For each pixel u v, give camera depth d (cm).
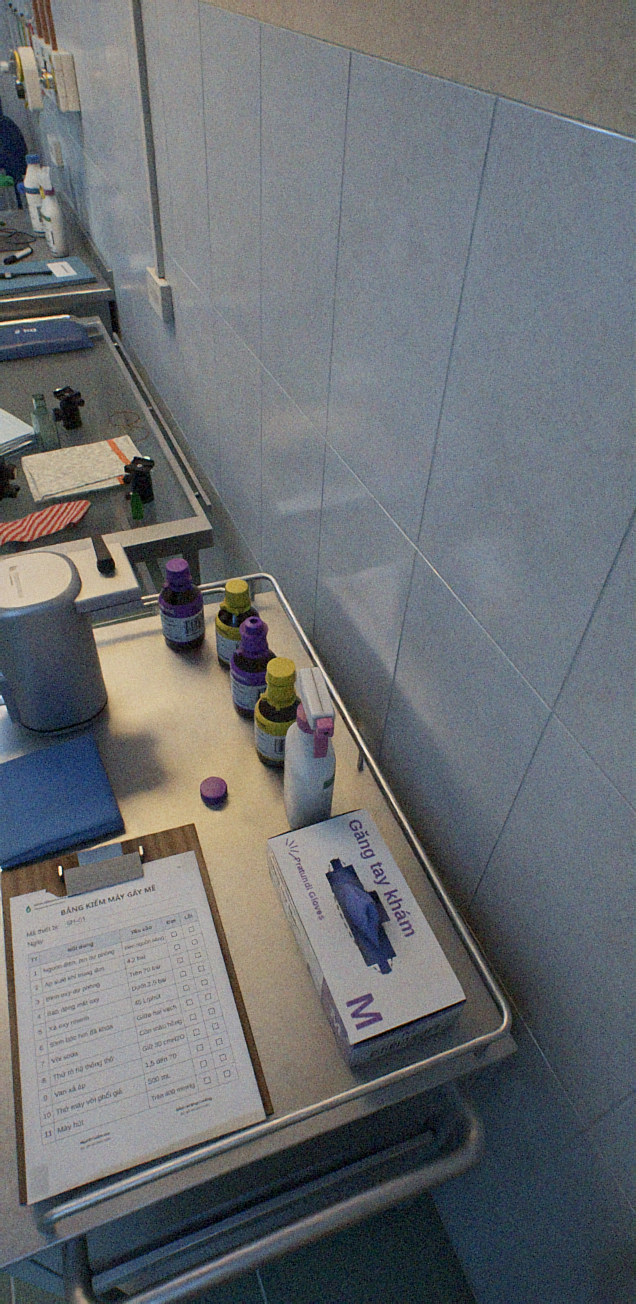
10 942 79.0
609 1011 67.8
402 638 90.1
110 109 165.5
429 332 67.9
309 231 86.0
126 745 98.5
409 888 77.8
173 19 111.9
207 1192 70.4
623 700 55.8
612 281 46.9
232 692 101.0
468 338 62.6
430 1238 134.1
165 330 168.2
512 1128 95.4
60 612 85.3
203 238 124.7
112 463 152.4
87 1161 64.5
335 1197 125.2
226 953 78.9
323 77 74.4
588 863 65.2
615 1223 76.5
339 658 113.0
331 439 95.2
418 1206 137.4
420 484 76.6
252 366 117.2
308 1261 131.3
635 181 43.6
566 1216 87.0
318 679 76.4
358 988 70.4
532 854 73.8
